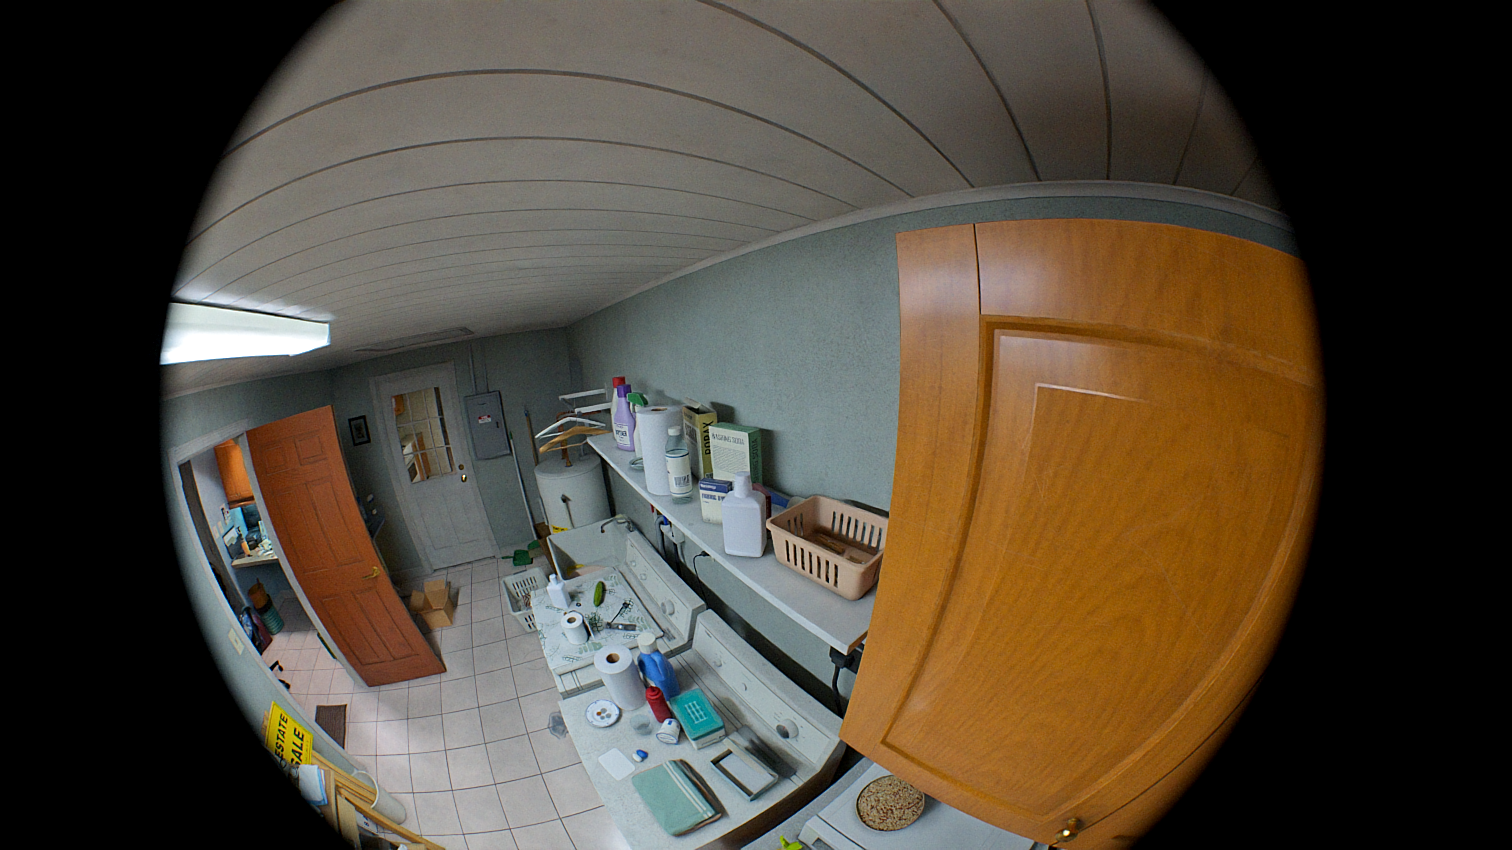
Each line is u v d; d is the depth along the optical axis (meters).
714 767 0.637
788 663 1.071
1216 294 0.058
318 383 1.454
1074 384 0.163
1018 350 0.196
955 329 0.228
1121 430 0.137
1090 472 0.158
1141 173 0.158
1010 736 0.185
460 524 2.747
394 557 2.217
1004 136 0.233
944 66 0.157
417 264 0.489
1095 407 0.152
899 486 0.293
